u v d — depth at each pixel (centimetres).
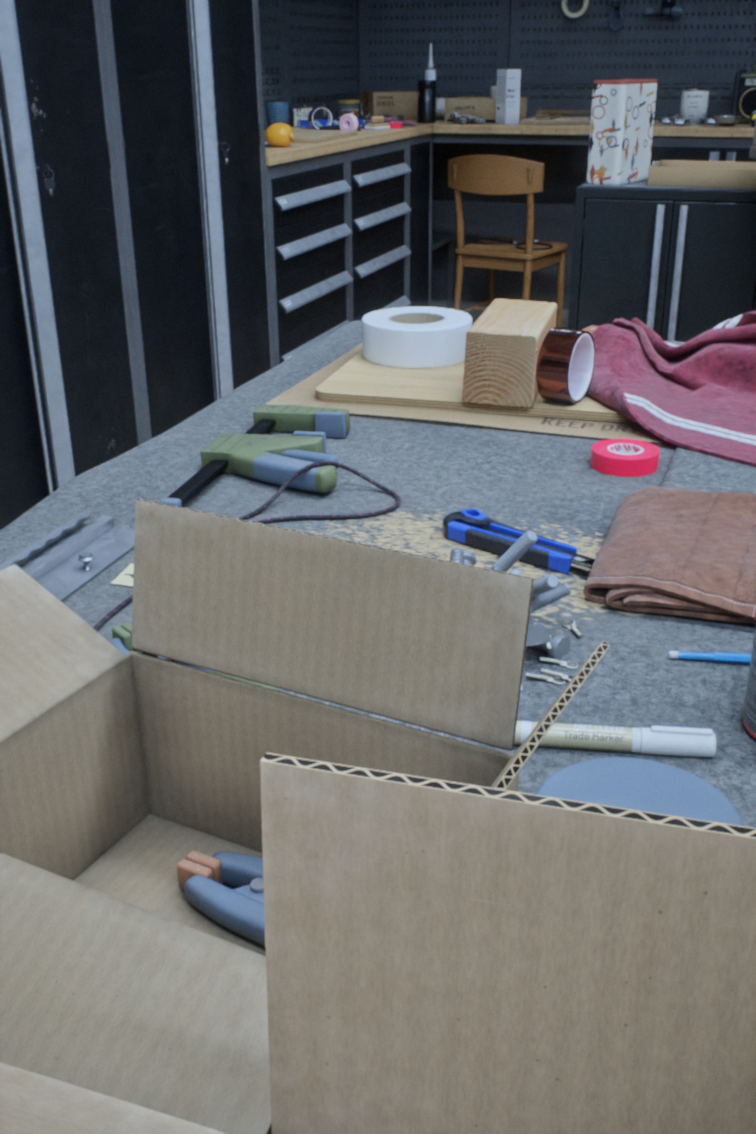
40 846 57.7
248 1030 38.2
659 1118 23.1
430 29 509.1
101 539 104.1
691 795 34.6
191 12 278.7
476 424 135.2
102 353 266.8
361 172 407.9
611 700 78.0
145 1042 38.7
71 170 246.2
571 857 21.5
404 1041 24.1
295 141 376.0
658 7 475.3
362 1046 24.5
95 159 254.0
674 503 102.0
